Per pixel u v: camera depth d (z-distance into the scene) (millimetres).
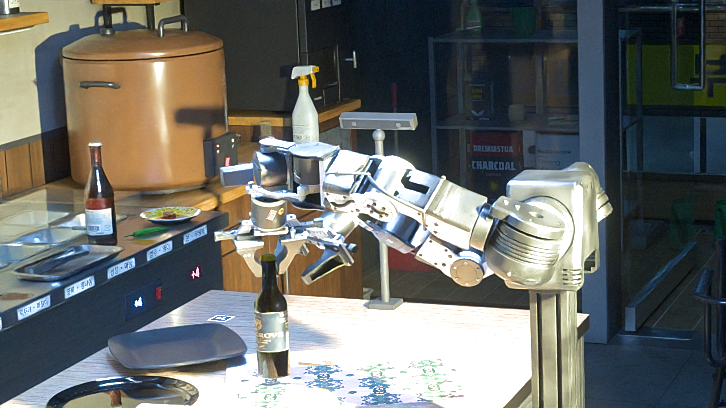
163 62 4362
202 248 4135
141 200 4432
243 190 4590
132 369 3147
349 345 3245
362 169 2395
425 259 2704
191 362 3071
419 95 7551
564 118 7326
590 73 5630
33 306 3429
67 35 4832
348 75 5565
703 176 7734
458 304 6166
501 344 3207
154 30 4610
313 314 3485
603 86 5623
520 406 2972
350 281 5684
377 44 7056
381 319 3424
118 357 3120
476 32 7432
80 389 3014
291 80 5292
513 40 7189
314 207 2438
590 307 5807
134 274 3830
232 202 4578
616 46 5768
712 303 3812
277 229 2524
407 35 7380
